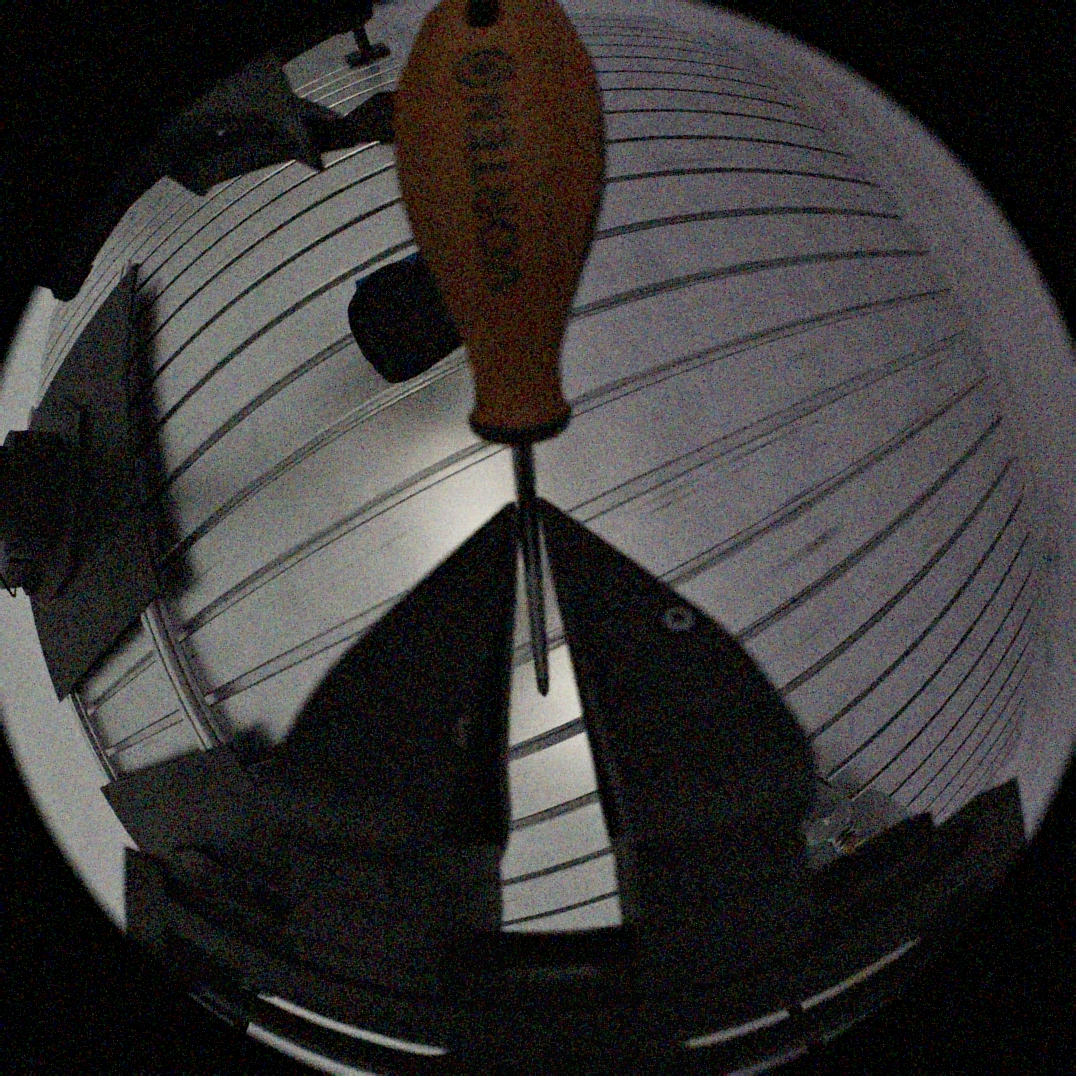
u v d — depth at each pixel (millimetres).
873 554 227
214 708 220
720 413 221
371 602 220
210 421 213
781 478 224
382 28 873
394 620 56
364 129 197
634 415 220
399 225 212
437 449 218
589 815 228
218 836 197
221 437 214
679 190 215
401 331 196
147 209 193
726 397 221
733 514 224
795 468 224
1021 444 252
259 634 219
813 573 226
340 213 209
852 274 220
